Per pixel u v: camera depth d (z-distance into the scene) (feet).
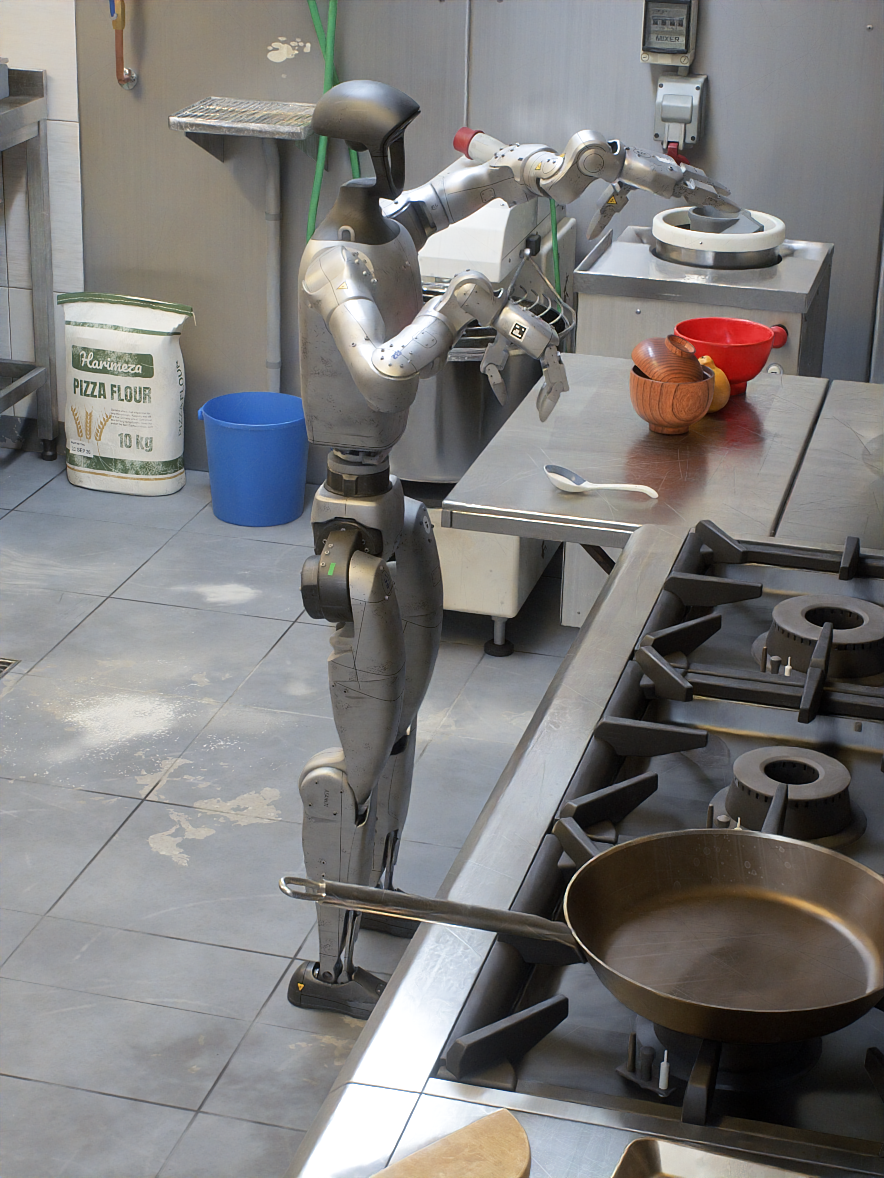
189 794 12.850
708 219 14.075
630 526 9.389
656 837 6.209
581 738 7.317
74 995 10.899
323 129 9.566
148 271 17.417
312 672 14.437
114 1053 10.456
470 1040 5.551
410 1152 5.264
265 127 15.810
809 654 8.184
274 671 14.435
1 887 11.829
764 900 6.186
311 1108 10.101
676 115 15.599
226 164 16.933
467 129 15.349
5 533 16.558
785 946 5.968
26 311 17.813
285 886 5.474
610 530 9.420
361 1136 5.319
